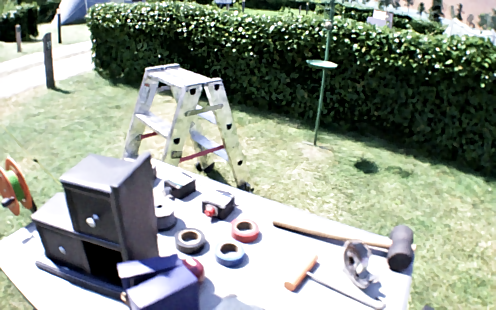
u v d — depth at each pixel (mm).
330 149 2762
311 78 3008
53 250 518
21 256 544
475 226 1804
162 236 659
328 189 2200
